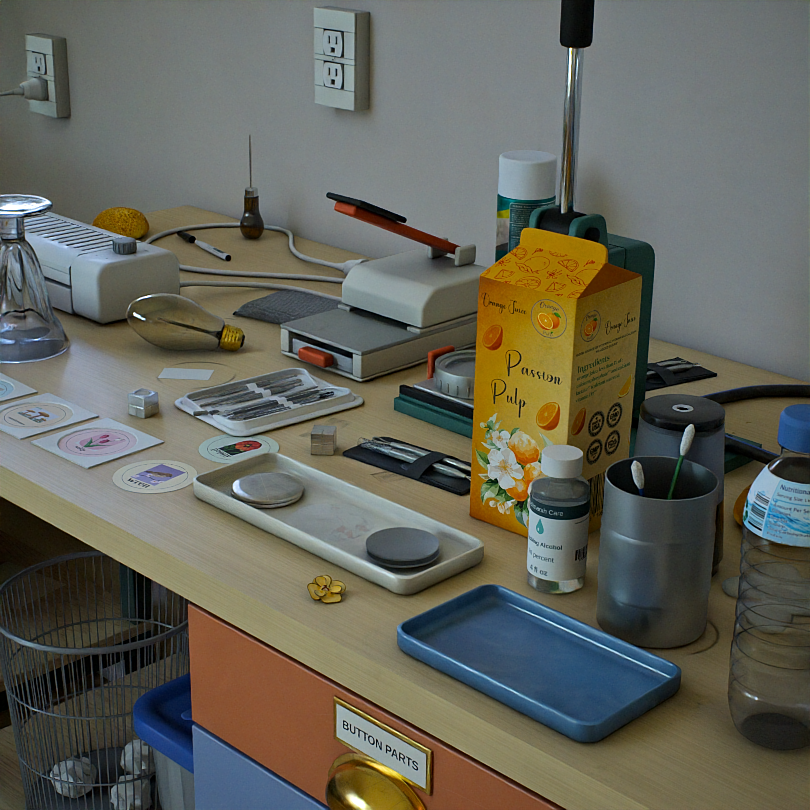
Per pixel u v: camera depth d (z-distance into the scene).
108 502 1.263
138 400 1.433
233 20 2.058
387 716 1.036
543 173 1.630
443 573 1.136
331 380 1.540
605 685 1.004
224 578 1.141
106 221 2.007
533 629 1.071
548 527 1.107
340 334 1.567
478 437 1.218
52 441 1.378
